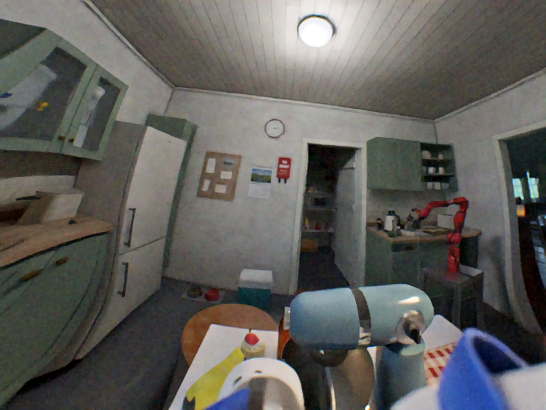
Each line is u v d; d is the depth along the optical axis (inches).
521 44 46.31
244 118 100.56
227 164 90.35
